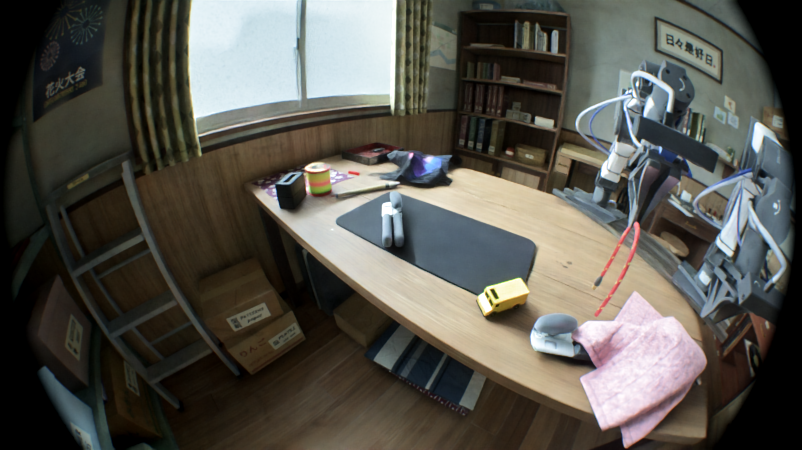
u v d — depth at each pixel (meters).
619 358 0.192
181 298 0.548
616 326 0.218
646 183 0.196
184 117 0.540
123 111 0.356
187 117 0.518
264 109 0.889
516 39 1.386
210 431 0.438
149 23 0.272
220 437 0.434
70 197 0.231
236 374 0.690
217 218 0.775
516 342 0.289
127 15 0.201
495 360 0.267
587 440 0.409
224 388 0.643
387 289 0.394
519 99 1.743
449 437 0.582
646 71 0.177
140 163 0.457
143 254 0.504
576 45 1.222
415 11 1.099
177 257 0.658
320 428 0.597
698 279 0.239
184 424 0.404
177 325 0.675
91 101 0.230
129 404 0.221
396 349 0.840
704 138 0.663
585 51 1.195
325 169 0.688
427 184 0.817
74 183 0.212
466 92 1.819
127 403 0.214
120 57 0.265
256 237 0.946
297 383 0.758
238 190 0.819
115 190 0.401
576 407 0.174
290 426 0.579
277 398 0.676
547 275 0.413
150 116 0.418
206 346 0.604
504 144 1.999
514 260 0.455
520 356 0.267
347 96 1.170
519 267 0.434
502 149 2.030
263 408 0.619
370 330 0.923
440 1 1.287
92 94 0.224
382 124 1.334
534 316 0.328
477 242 0.513
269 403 0.647
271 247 0.942
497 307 0.327
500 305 0.326
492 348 0.285
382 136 1.369
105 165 0.306
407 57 1.207
